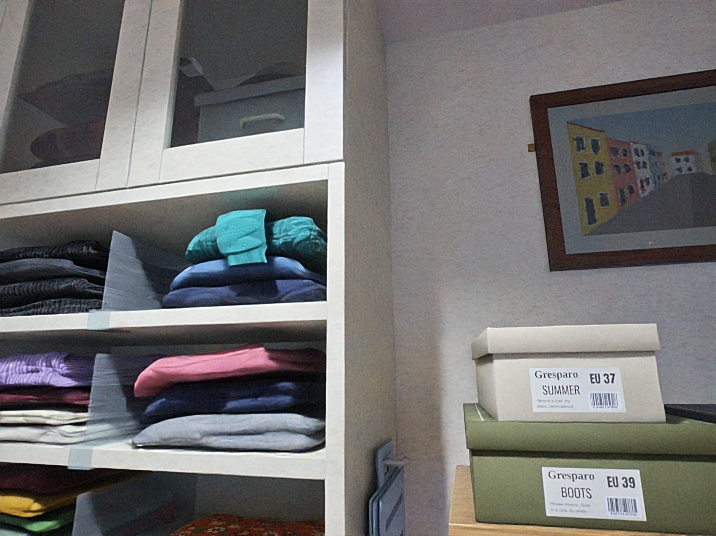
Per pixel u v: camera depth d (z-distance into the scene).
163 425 0.614
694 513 0.487
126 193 0.708
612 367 0.541
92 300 0.711
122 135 0.740
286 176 0.641
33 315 0.736
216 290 0.658
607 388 0.537
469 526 0.526
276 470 0.547
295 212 0.752
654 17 0.984
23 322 0.701
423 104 1.075
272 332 0.754
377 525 0.588
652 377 0.531
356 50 0.759
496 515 0.531
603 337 0.547
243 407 0.617
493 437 0.547
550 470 0.529
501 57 1.053
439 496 0.861
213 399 0.639
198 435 0.586
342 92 0.652
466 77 1.063
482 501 0.538
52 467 0.714
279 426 0.586
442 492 0.861
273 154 0.656
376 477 0.692
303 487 0.916
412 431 0.902
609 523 0.503
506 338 0.569
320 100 0.658
